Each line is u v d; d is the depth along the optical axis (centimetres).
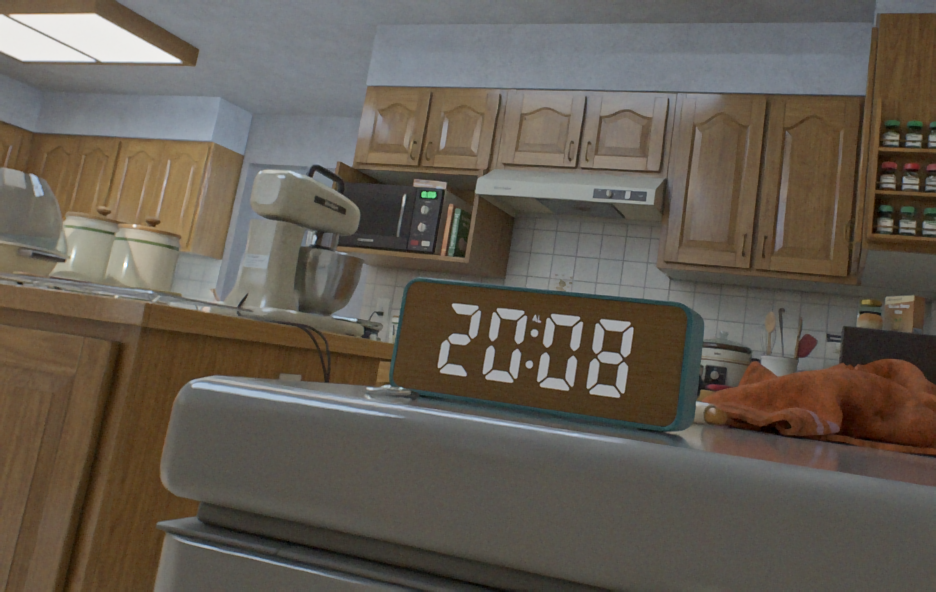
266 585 31.6
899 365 69.8
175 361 140.0
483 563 30.8
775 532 26.8
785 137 326.6
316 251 188.8
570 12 354.4
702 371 299.0
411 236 355.3
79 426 129.4
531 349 41.6
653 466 28.5
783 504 26.9
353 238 363.5
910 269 264.2
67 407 131.2
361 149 382.0
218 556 32.5
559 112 356.7
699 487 27.8
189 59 457.8
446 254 350.9
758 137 328.9
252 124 580.2
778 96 332.2
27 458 131.3
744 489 27.5
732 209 326.4
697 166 334.1
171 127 557.5
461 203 373.8
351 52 437.1
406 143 376.4
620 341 40.2
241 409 33.6
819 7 320.5
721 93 339.6
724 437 43.5
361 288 403.9
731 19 340.5
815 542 26.4
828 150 320.0
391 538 31.0
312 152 560.6
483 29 377.4
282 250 178.5
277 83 506.5
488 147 363.1
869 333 238.3
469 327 43.0
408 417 31.8
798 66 331.0
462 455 30.4
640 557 27.9
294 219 182.3
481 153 363.5
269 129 575.1
